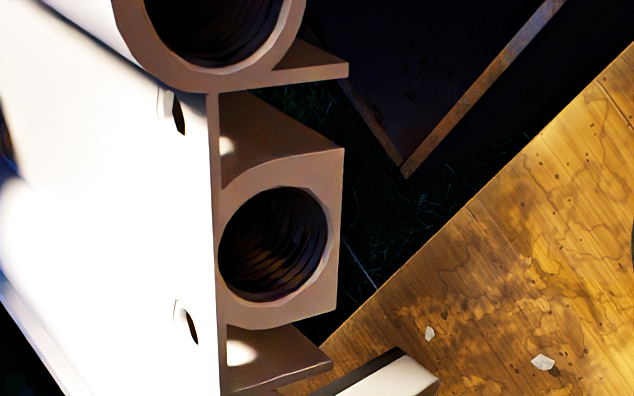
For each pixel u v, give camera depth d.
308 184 0.081
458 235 0.326
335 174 0.082
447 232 0.329
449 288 0.341
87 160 0.100
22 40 0.106
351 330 0.395
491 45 0.779
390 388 0.095
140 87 0.080
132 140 0.086
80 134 0.099
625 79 0.255
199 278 0.083
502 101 0.633
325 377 0.425
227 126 0.083
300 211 0.088
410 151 0.669
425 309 0.356
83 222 0.109
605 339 0.301
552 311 0.312
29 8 0.100
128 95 0.084
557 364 0.321
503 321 0.330
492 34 0.786
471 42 0.765
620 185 0.271
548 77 0.653
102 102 0.090
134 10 0.063
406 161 0.662
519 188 0.298
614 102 0.260
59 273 0.109
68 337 0.105
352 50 0.680
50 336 0.111
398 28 0.720
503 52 0.563
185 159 0.077
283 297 0.087
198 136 0.073
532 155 0.288
